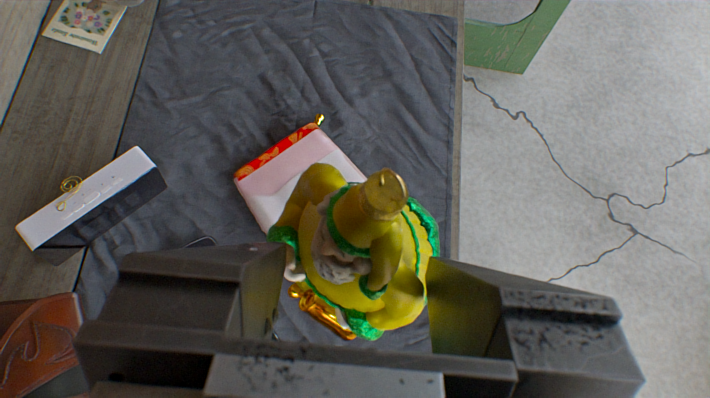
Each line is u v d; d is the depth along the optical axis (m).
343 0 0.742
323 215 0.169
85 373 0.098
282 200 0.607
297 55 0.698
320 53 0.703
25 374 0.482
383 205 0.143
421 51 0.721
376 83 0.694
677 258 1.573
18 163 0.607
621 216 1.606
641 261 1.558
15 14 0.627
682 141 1.730
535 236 1.554
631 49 1.854
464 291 0.145
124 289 0.108
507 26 1.567
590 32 1.865
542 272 1.515
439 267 0.182
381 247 0.154
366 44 0.716
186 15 0.705
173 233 0.594
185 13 0.706
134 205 0.588
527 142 1.672
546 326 0.110
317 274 0.204
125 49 0.677
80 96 0.646
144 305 0.105
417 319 0.584
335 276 0.185
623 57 1.837
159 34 0.690
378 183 0.145
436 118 0.683
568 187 1.626
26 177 0.602
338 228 0.158
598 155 1.679
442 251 0.617
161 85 0.662
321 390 0.090
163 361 0.095
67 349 0.505
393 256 0.157
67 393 0.491
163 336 0.095
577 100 1.751
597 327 0.111
